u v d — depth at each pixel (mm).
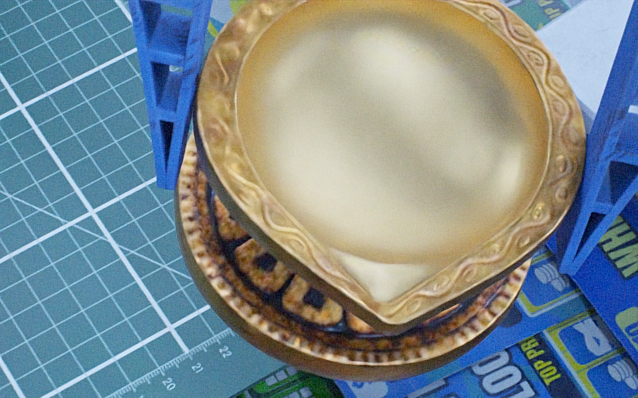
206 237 381
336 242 348
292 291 374
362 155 371
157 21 347
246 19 361
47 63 543
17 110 532
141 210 512
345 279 332
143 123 530
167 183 359
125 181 518
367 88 377
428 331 378
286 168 360
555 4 612
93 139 526
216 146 342
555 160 355
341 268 333
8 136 527
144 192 515
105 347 485
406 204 365
